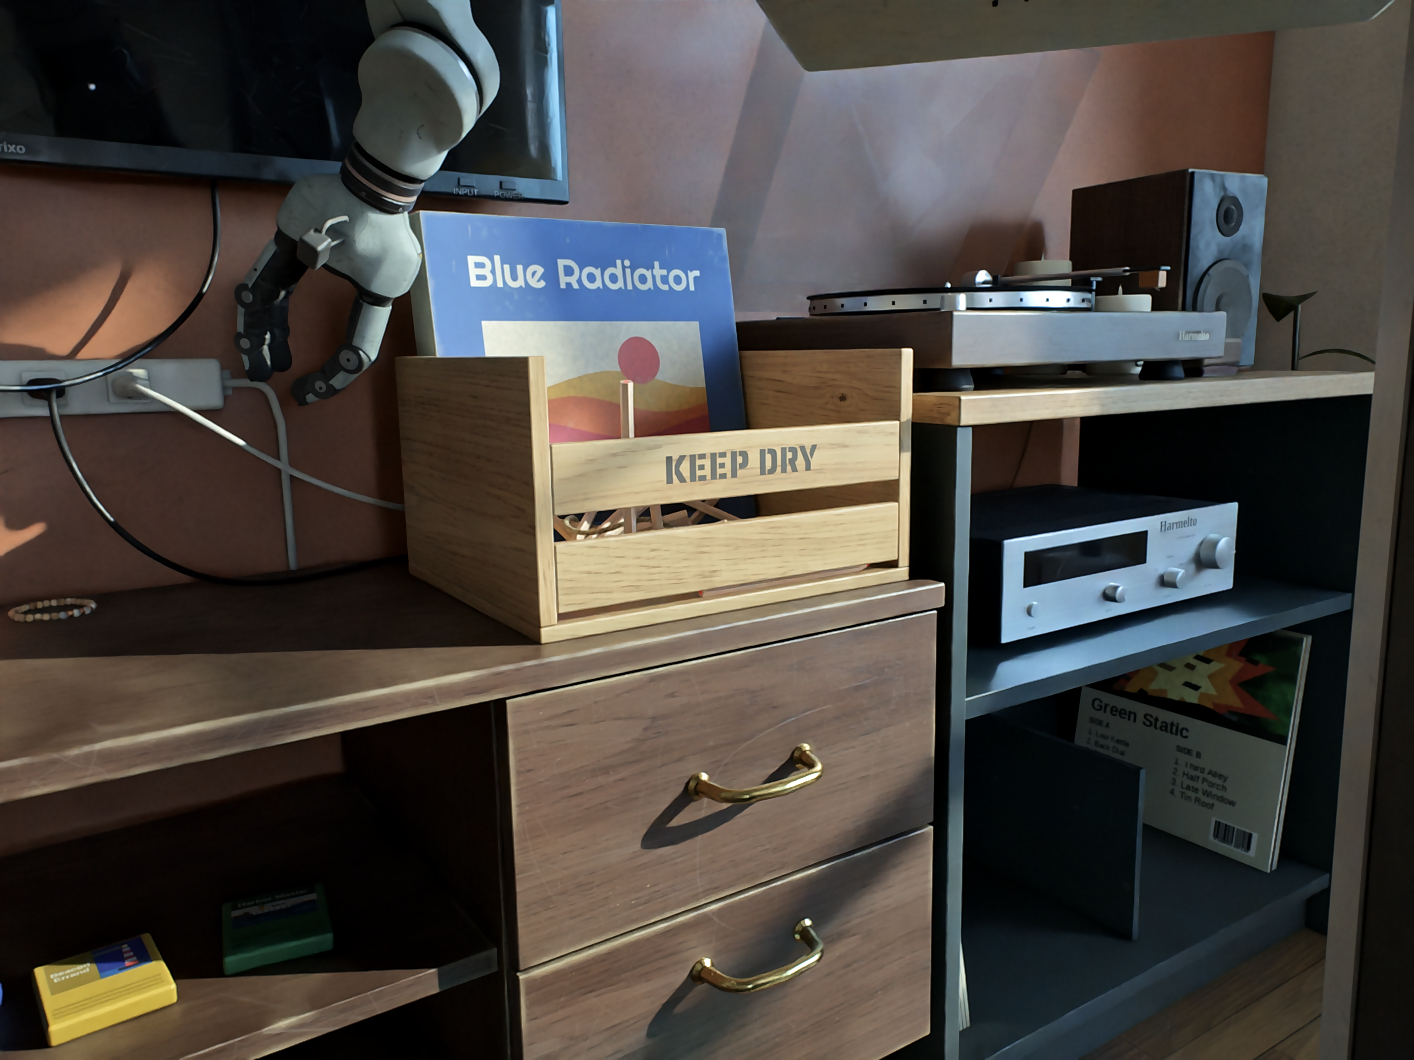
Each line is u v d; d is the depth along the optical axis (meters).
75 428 0.934
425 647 0.744
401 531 1.106
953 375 0.973
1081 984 1.170
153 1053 0.655
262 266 0.870
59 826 0.968
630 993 0.793
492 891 0.758
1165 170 1.735
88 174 0.916
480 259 0.940
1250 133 1.851
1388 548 0.480
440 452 0.881
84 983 0.704
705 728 0.800
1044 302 1.017
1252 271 1.389
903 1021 0.969
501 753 0.721
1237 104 1.819
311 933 0.757
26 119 0.828
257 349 0.907
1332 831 1.400
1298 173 1.842
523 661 0.707
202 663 0.716
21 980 0.735
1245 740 1.439
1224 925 1.285
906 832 0.947
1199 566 1.283
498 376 0.757
